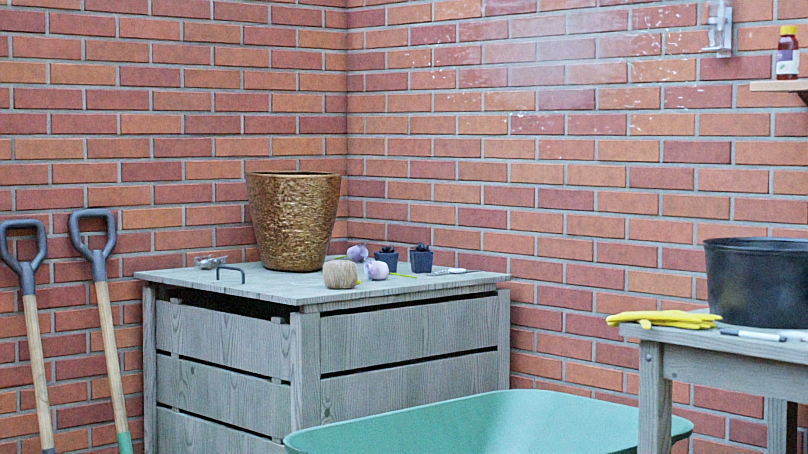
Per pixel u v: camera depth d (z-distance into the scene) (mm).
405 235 3991
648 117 3277
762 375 2397
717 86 3118
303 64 4040
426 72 3883
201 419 3510
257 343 3278
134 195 3655
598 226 3416
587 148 3432
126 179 3636
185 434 3557
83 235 3557
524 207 3616
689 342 2466
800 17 2943
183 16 3731
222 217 3864
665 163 3248
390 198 4038
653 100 3261
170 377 3601
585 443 3093
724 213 3120
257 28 3911
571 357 3510
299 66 4029
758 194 3052
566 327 3517
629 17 3310
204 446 3488
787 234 2995
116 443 3666
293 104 4021
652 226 3285
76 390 3567
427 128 3892
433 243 3897
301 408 3120
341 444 2916
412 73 3930
